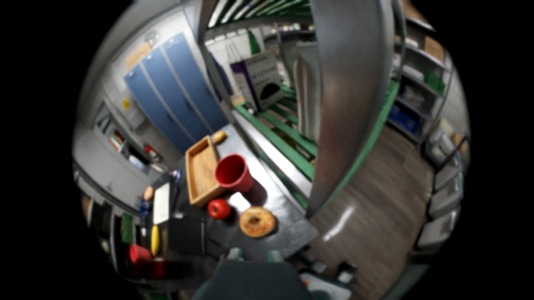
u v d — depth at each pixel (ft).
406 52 1.660
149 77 2.264
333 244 2.313
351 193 3.131
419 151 2.703
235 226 0.938
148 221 1.030
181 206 1.175
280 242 0.777
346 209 2.871
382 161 3.363
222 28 0.925
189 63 3.027
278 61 5.774
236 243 0.822
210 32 0.885
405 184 2.390
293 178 0.810
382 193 2.679
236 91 6.272
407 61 1.933
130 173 3.897
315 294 0.725
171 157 5.850
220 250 0.781
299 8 0.804
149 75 2.221
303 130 0.940
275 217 0.935
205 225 0.976
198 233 0.867
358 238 2.144
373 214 2.409
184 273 0.545
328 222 2.802
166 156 5.584
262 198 1.083
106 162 1.926
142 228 0.922
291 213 0.928
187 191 1.321
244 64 1.012
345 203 3.002
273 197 1.066
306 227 0.815
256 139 1.161
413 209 1.666
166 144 5.271
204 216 1.049
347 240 2.242
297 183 0.778
